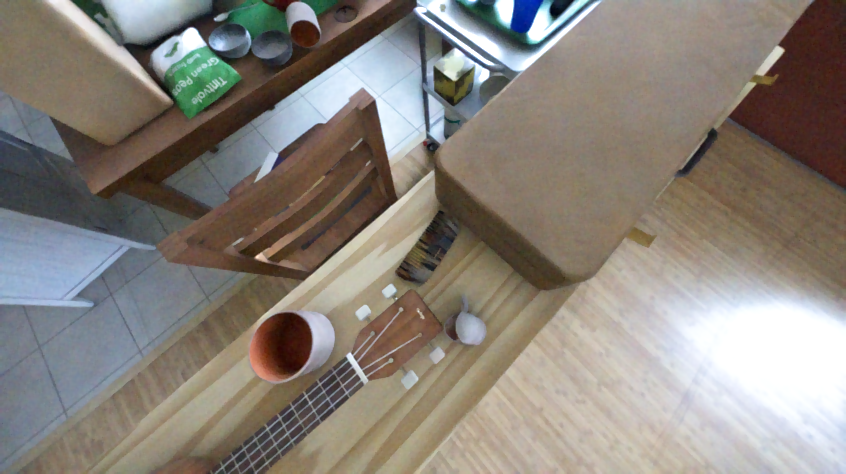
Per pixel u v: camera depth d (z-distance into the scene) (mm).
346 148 548
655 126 389
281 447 319
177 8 803
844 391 1130
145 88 695
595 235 340
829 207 1386
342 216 957
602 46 440
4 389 1222
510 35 785
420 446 369
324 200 622
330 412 329
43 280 1119
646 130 387
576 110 401
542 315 419
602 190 359
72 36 561
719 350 1191
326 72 1776
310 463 367
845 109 1236
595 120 395
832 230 1348
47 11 521
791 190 1422
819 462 1057
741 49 430
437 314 424
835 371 1154
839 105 1241
